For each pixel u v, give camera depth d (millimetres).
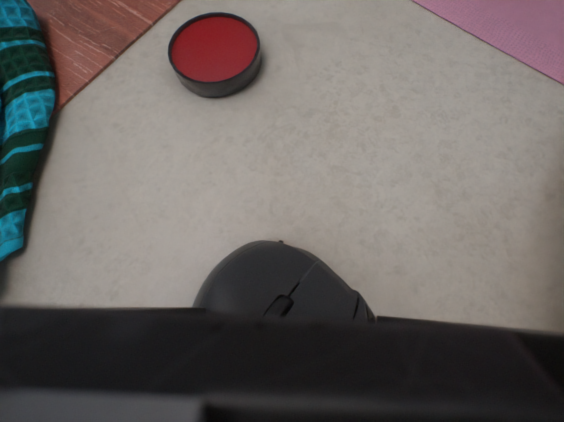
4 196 164
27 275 162
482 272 156
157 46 211
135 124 191
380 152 180
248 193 174
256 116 190
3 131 179
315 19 216
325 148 182
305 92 195
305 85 197
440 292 154
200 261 162
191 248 164
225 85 185
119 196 175
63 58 207
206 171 179
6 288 160
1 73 185
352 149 181
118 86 201
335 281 125
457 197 170
